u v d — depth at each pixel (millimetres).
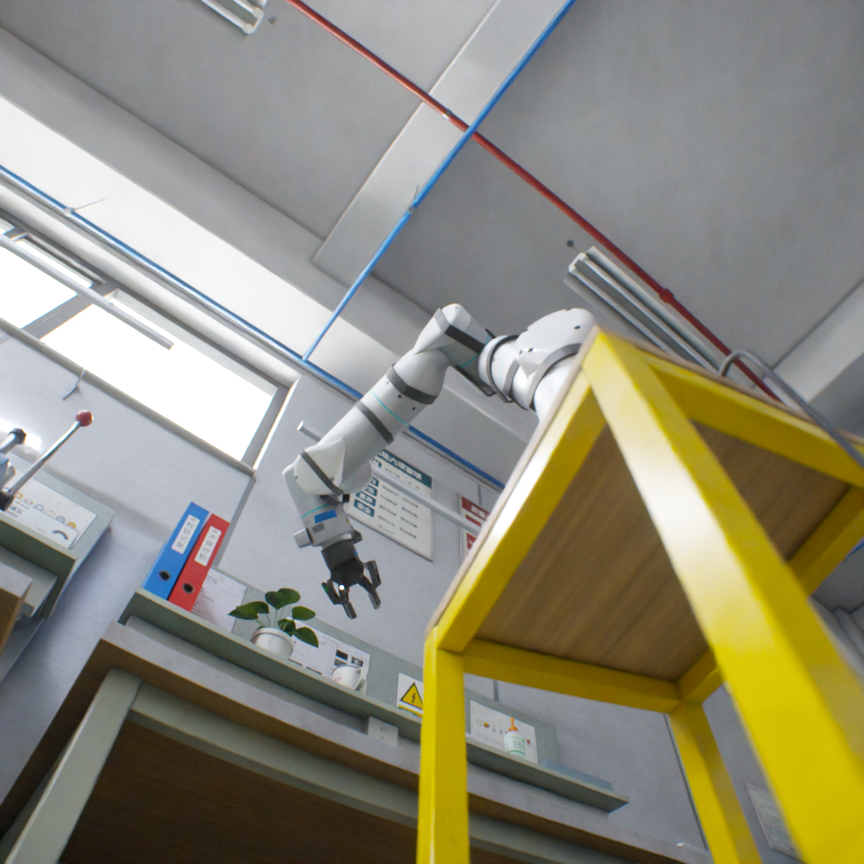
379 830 869
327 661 1699
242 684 709
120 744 758
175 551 1351
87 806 866
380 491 2628
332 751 744
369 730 1372
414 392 1156
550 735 2044
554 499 423
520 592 507
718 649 189
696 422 419
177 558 1341
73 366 1943
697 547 219
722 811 454
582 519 465
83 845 947
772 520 466
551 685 535
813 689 149
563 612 520
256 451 2457
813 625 177
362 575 1306
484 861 931
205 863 965
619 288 2646
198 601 1570
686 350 2832
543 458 413
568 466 408
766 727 158
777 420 387
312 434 1949
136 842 930
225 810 849
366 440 1176
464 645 505
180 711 678
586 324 749
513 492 452
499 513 464
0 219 2454
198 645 1288
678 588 506
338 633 1808
